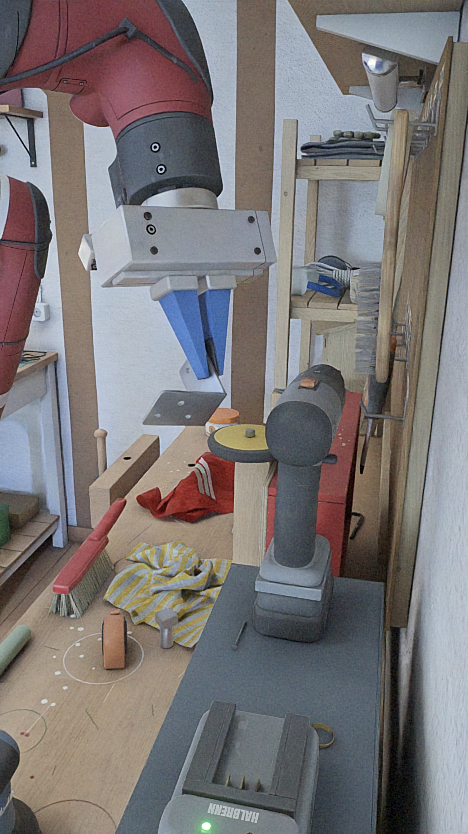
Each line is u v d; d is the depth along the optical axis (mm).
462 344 494
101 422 2772
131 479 1593
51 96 2384
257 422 2617
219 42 2207
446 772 380
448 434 534
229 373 2578
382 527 1159
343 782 441
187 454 1652
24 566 2786
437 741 430
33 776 751
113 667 917
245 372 2561
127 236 494
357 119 2192
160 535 1273
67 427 2816
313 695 517
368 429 878
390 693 972
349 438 956
